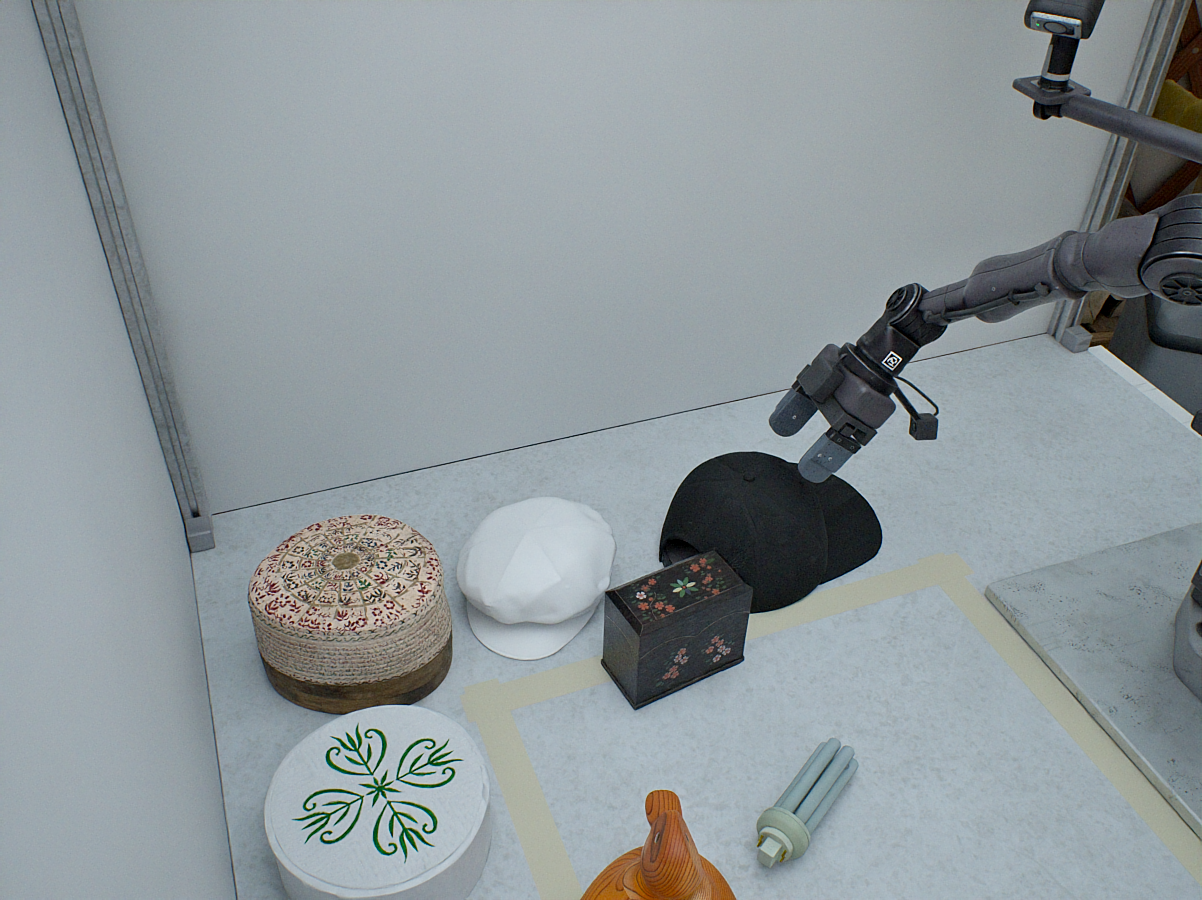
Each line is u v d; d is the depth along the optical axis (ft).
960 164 4.571
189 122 3.371
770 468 3.962
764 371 4.880
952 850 3.223
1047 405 4.942
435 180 3.775
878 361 3.619
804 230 4.484
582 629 3.857
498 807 3.303
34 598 1.447
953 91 4.335
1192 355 6.073
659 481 4.482
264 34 3.297
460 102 3.641
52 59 3.045
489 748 3.464
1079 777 3.426
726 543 3.838
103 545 2.118
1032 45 4.339
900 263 4.784
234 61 3.312
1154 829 3.289
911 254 4.776
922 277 4.883
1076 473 4.575
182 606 3.387
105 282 3.251
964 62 4.271
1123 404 4.960
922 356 5.192
